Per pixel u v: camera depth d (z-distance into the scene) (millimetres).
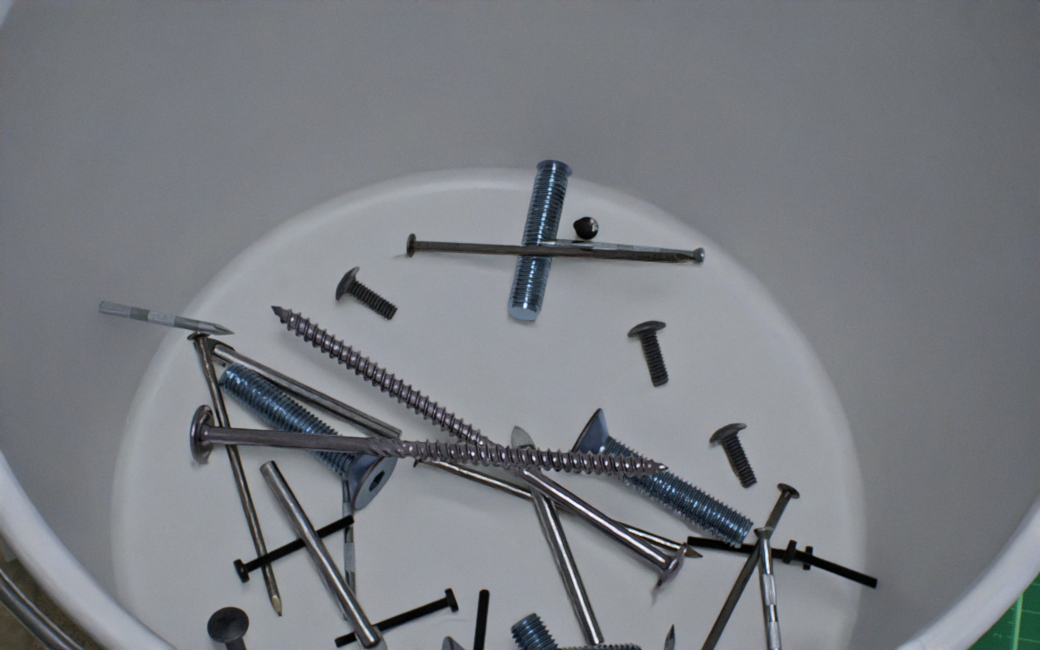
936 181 810
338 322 951
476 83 917
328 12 854
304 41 863
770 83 862
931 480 844
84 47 764
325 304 954
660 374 943
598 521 913
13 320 762
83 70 771
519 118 938
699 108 899
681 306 960
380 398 942
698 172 933
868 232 869
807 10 818
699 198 947
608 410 944
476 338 951
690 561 925
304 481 929
